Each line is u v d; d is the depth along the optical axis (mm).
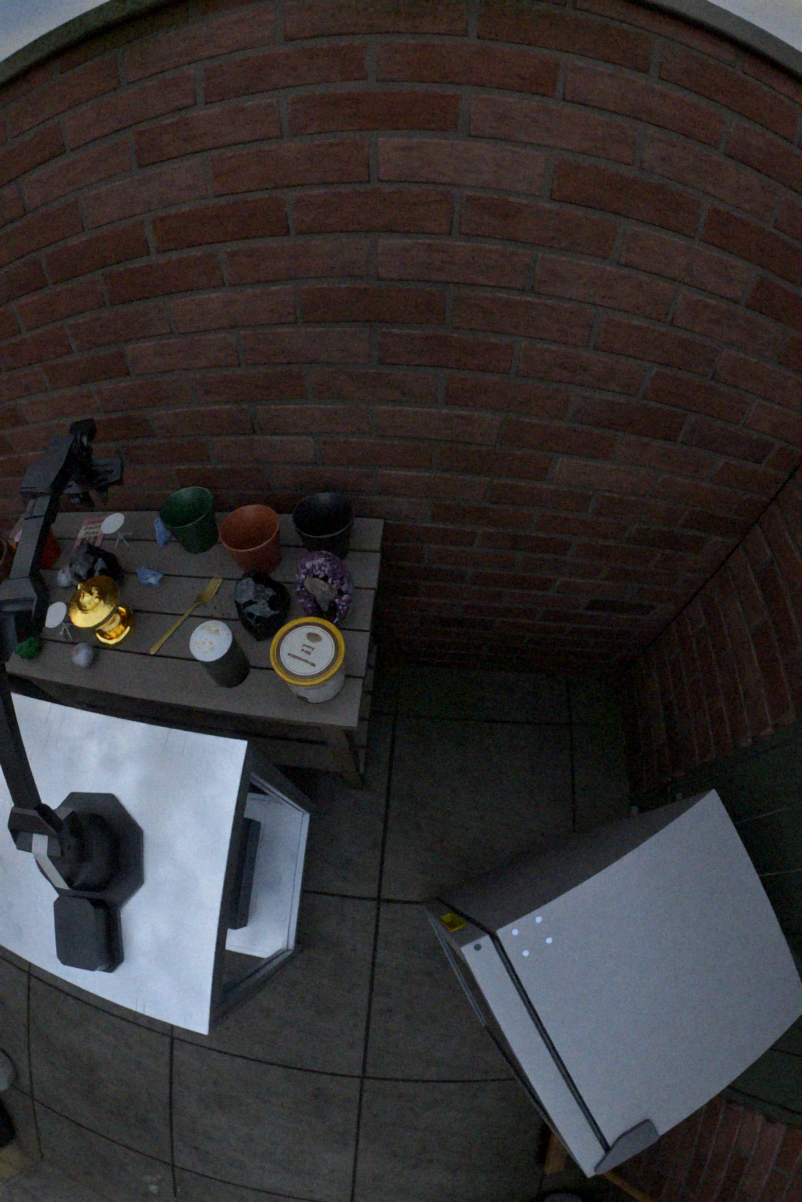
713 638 1027
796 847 608
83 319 570
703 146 289
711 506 850
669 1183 369
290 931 1046
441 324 610
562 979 456
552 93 284
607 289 519
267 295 572
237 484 929
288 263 528
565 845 979
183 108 296
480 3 178
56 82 183
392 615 1348
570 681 1603
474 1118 821
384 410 756
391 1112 837
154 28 163
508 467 846
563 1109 346
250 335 631
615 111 286
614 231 440
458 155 382
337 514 905
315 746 1250
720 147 280
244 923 1015
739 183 315
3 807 583
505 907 614
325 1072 911
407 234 489
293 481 919
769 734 770
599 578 1118
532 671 1609
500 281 537
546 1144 711
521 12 182
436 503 947
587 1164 281
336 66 271
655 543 975
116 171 357
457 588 1207
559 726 1516
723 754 922
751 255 402
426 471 877
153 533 951
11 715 432
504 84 284
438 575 1164
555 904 512
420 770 1435
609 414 709
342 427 795
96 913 484
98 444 826
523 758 1459
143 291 543
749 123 227
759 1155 234
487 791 1402
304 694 715
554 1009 434
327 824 1336
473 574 1147
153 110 286
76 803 601
